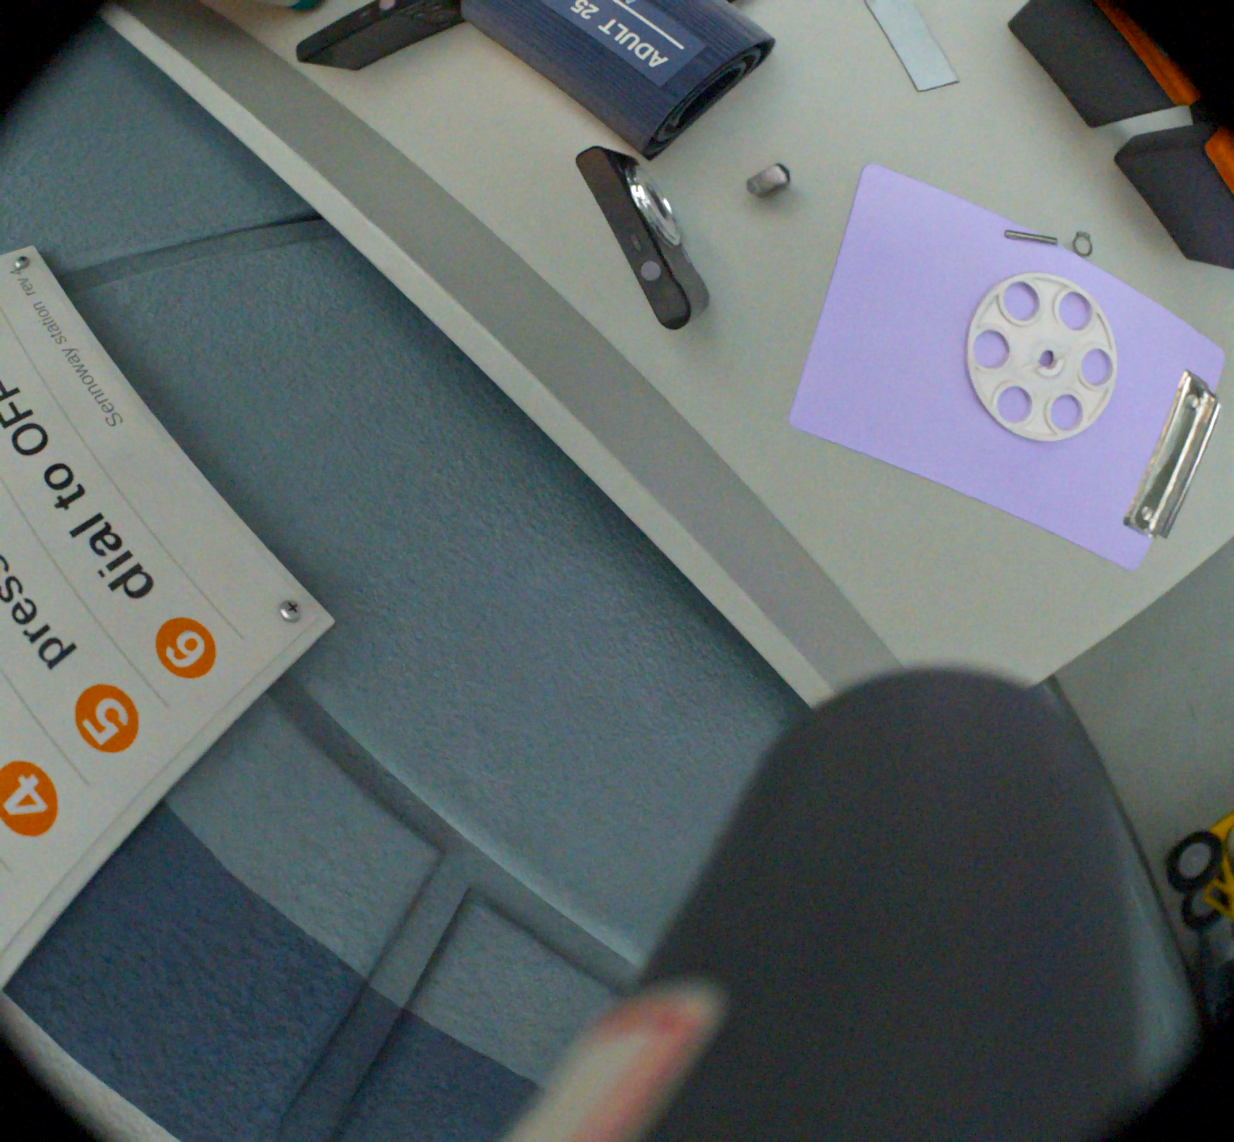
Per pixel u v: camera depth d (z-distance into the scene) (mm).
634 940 188
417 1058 123
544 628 243
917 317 306
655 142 293
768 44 246
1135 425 287
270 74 288
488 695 208
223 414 191
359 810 154
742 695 308
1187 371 260
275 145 253
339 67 297
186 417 179
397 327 285
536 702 220
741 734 290
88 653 118
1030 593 355
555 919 177
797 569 360
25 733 98
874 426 340
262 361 215
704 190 309
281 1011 110
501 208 341
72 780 101
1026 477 324
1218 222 169
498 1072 133
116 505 141
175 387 181
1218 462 276
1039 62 212
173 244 211
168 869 112
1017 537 344
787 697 337
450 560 229
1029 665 376
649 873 209
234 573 159
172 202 217
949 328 303
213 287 215
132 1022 85
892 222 287
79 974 83
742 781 271
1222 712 1140
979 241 276
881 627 396
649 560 319
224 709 138
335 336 251
